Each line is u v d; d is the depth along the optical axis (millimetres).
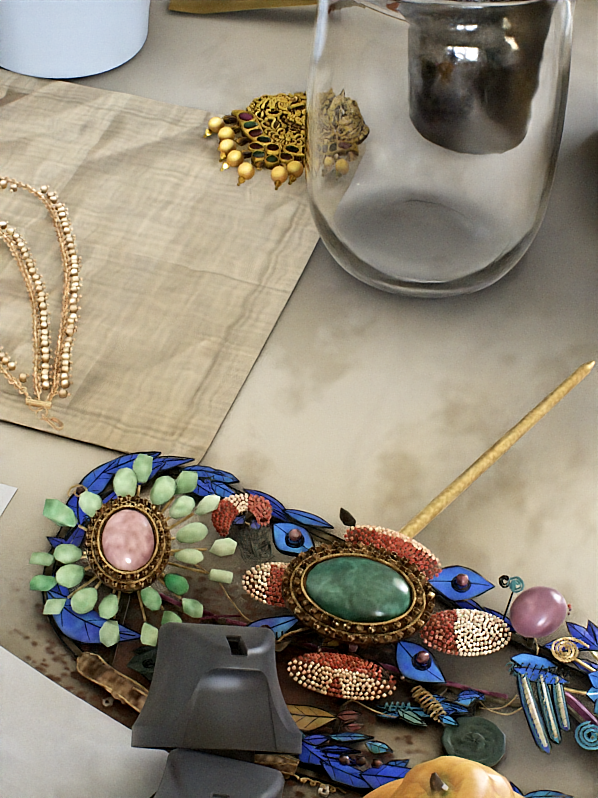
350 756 477
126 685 486
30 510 537
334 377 586
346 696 483
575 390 587
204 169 662
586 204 661
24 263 615
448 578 507
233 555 528
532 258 636
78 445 557
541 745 470
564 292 623
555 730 472
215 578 503
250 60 720
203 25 738
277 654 501
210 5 743
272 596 498
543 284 625
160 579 503
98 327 596
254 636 445
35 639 501
